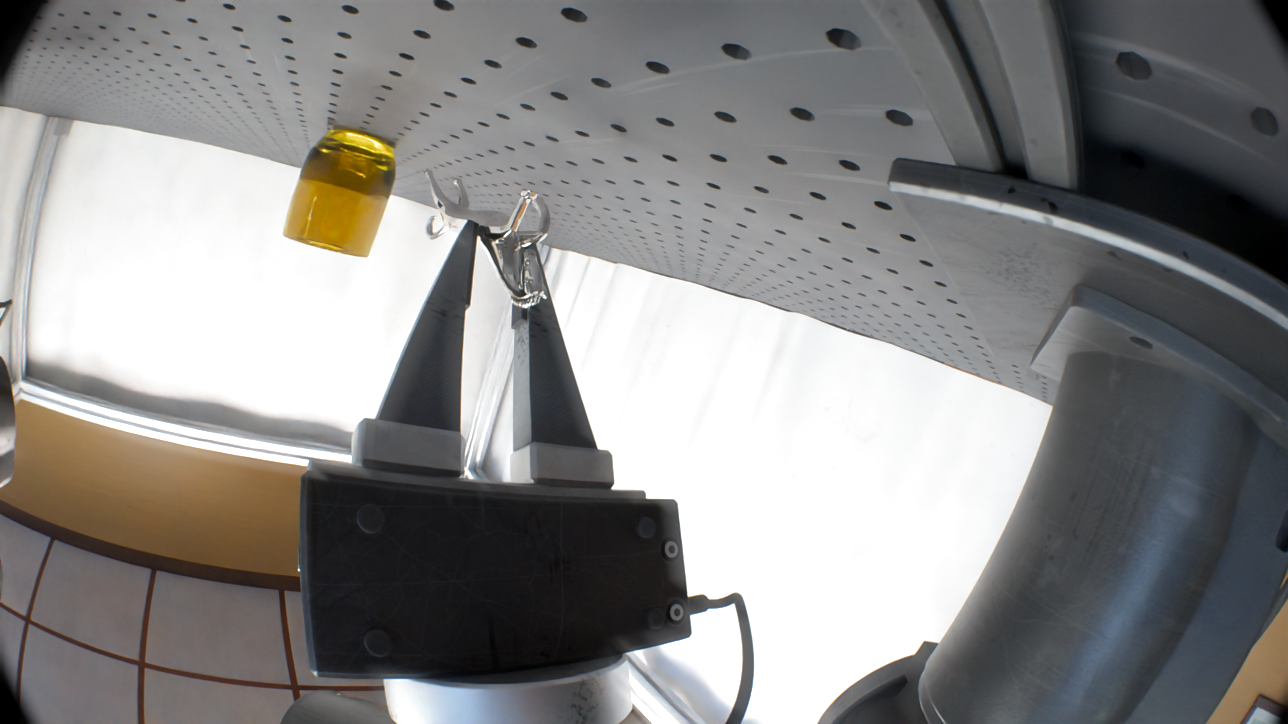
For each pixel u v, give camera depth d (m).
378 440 0.103
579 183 0.272
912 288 0.217
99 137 0.317
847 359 0.544
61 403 0.363
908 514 0.449
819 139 0.109
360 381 0.911
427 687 0.079
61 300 0.349
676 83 0.106
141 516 0.894
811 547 0.518
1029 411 0.361
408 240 0.889
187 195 0.532
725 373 0.656
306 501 0.077
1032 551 0.068
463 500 0.102
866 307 0.332
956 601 0.378
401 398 0.113
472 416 1.126
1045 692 0.051
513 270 0.148
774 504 0.579
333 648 0.069
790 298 0.465
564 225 0.529
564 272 0.986
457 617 0.090
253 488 1.222
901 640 0.408
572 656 0.104
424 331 0.124
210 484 1.101
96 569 0.660
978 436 0.404
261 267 0.709
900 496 0.462
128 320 0.504
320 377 0.859
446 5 0.087
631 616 0.119
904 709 0.094
